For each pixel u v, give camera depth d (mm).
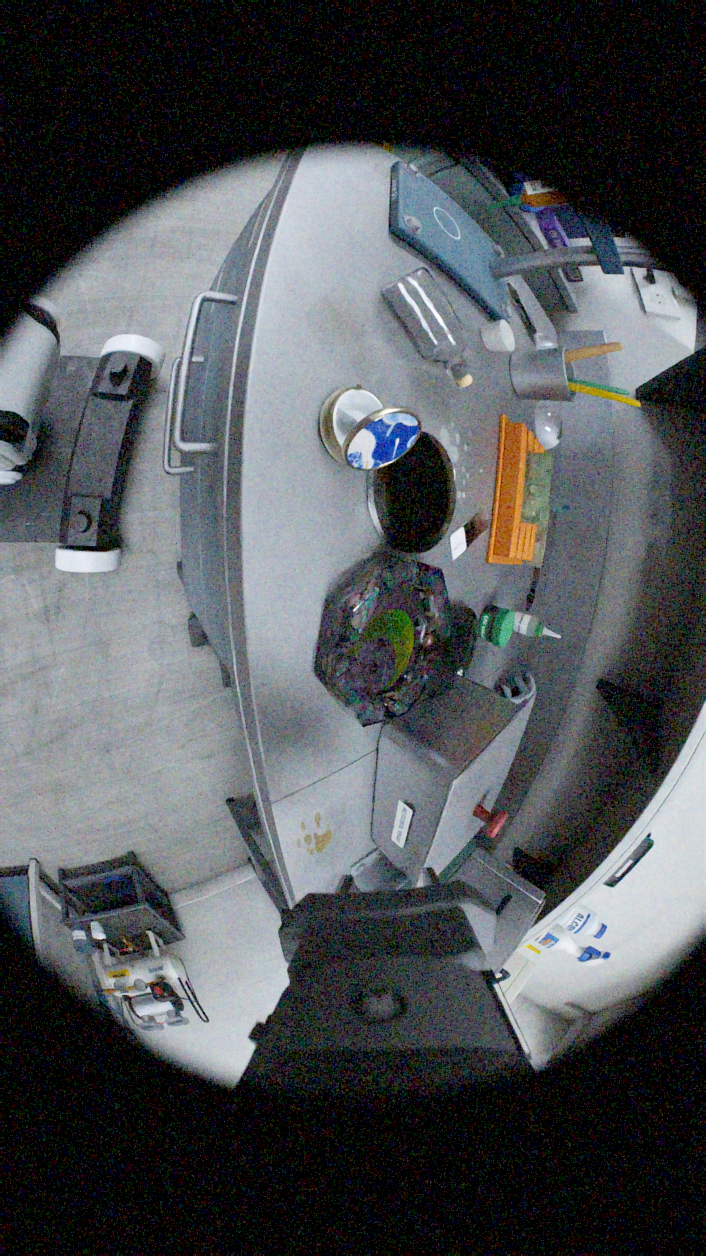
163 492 730
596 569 448
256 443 137
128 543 702
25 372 93
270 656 183
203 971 714
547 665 561
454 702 304
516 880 334
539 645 570
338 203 82
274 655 184
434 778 226
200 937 889
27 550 469
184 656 923
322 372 144
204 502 252
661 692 383
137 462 643
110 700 762
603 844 323
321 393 149
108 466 476
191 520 326
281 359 126
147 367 442
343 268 117
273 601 174
